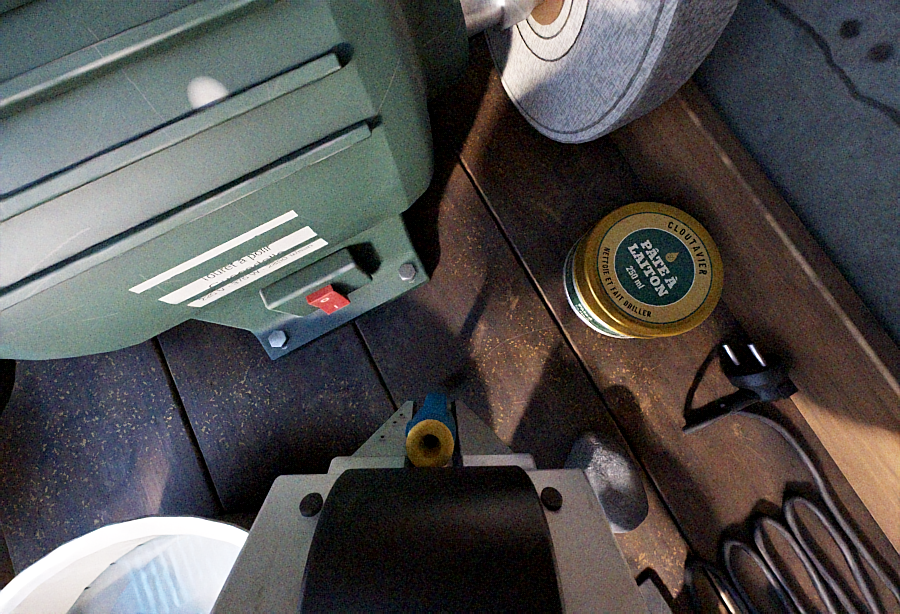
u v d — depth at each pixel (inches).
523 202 10.86
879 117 6.18
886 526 8.96
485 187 10.95
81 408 9.66
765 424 9.69
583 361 10.00
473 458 4.65
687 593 8.91
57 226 3.38
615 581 2.91
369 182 4.57
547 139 11.26
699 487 9.38
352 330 10.11
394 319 10.16
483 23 5.73
